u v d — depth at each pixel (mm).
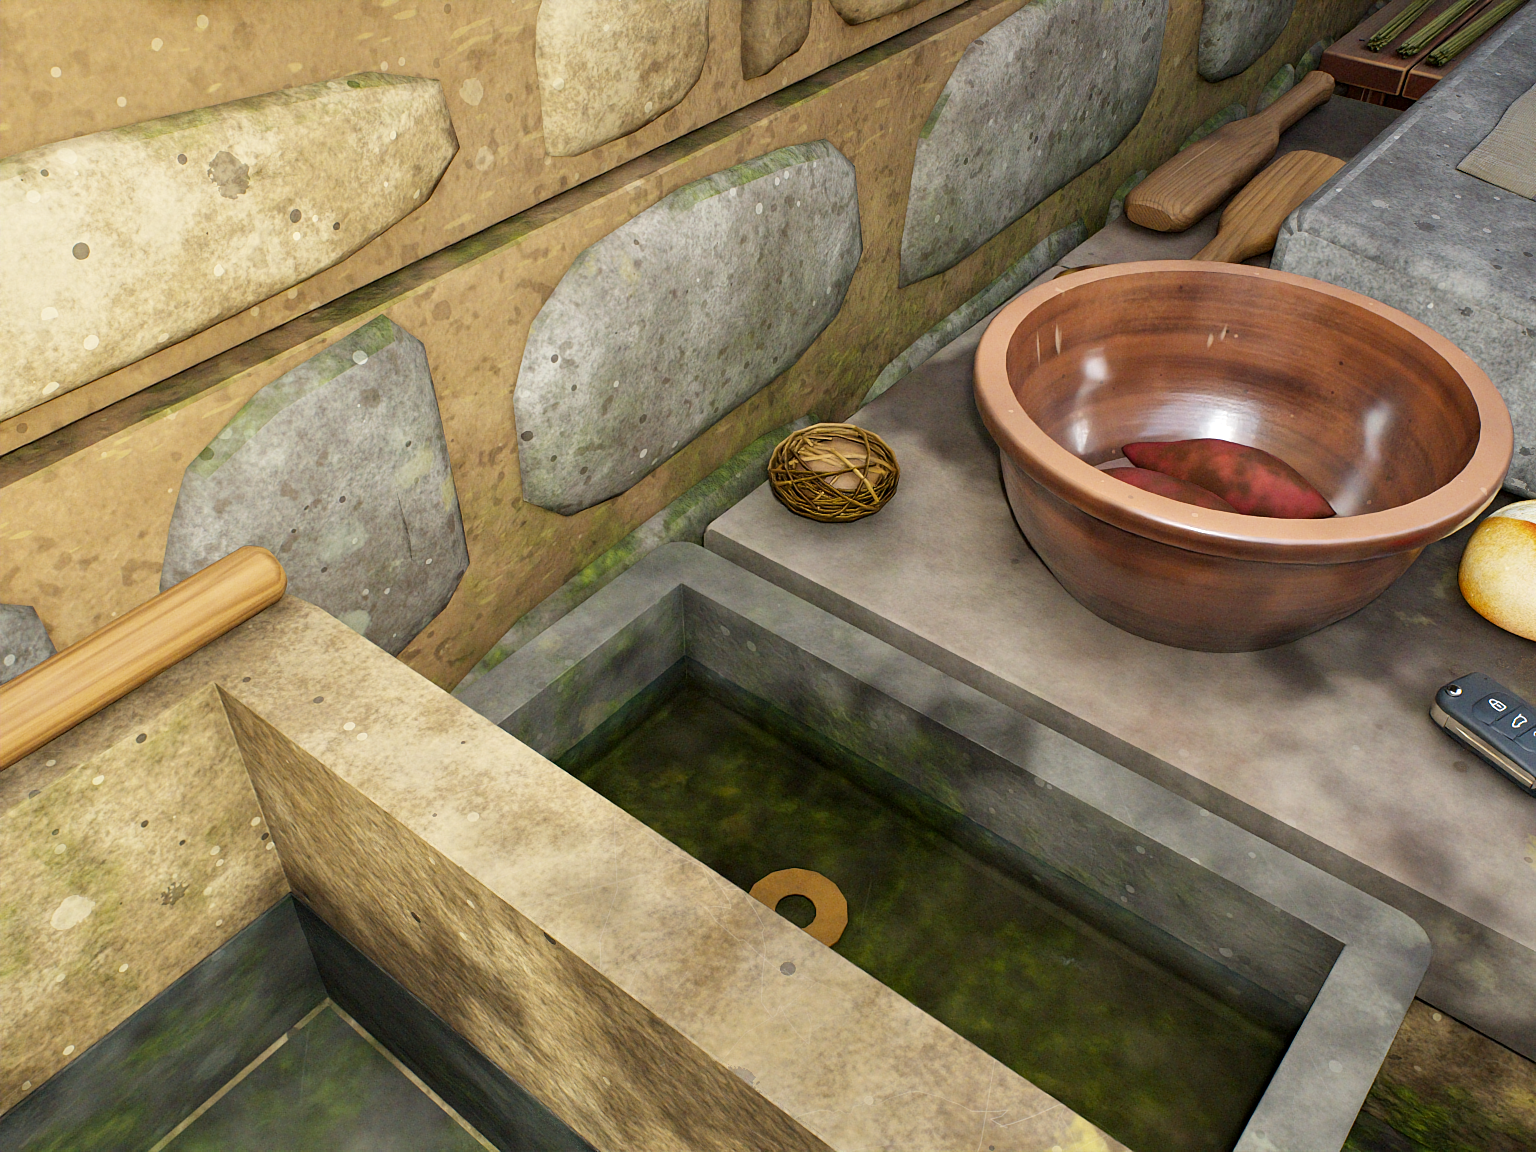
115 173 537
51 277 530
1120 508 693
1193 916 701
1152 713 760
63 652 523
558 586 881
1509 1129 734
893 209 1023
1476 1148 759
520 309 749
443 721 532
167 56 550
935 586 843
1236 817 723
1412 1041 745
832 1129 405
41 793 506
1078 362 894
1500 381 873
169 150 553
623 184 780
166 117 559
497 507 801
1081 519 737
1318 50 1658
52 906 531
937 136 1012
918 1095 414
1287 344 886
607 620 814
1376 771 728
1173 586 729
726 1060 422
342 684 548
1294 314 876
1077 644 803
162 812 556
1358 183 936
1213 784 722
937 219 1058
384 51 630
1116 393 918
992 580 847
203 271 580
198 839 579
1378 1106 793
